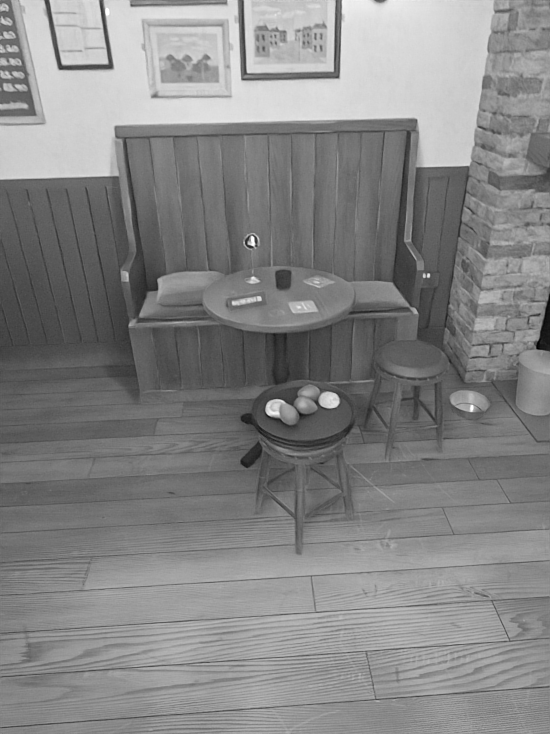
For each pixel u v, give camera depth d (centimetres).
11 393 288.5
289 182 264.0
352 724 144.2
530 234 250.5
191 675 156.2
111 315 298.0
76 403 279.2
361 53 242.3
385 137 256.5
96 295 291.6
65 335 302.3
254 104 249.9
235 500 216.9
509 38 223.3
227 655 161.2
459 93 253.0
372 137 256.1
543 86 219.5
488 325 272.9
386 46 241.5
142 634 167.5
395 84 249.4
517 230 248.9
